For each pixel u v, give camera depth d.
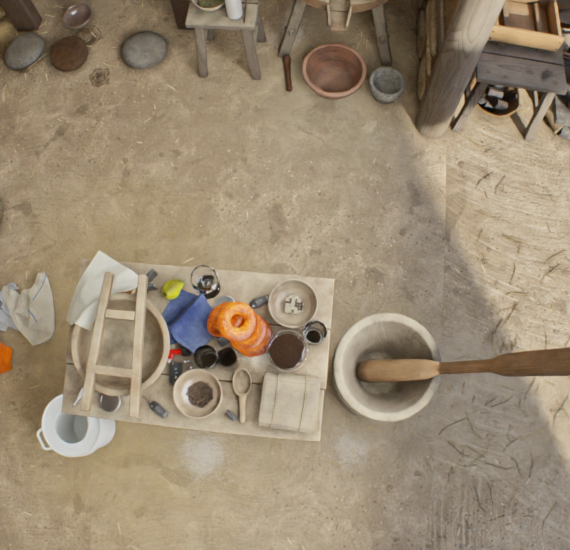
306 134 2.961
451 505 2.609
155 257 2.841
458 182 2.910
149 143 2.958
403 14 3.108
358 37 3.076
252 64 2.898
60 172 2.933
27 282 2.821
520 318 2.776
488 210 2.882
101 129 2.977
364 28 3.088
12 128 2.989
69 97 3.019
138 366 2.005
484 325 2.771
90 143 2.963
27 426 2.683
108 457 2.657
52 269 2.833
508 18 2.467
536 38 2.412
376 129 2.966
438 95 2.572
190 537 2.586
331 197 2.895
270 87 3.015
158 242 2.856
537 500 2.606
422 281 2.813
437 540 2.578
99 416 2.106
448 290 2.805
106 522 2.597
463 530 2.585
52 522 2.593
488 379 2.721
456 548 2.569
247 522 2.600
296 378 2.067
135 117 2.988
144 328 2.149
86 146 2.960
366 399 2.281
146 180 2.918
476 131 2.966
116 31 3.099
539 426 2.675
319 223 2.870
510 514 2.596
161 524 2.597
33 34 3.019
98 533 2.586
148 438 2.675
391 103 2.995
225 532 2.591
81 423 2.682
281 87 3.015
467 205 2.887
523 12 2.506
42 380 2.727
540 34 2.383
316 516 2.605
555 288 2.804
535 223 2.869
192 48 3.068
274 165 2.929
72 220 2.881
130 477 2.640
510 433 2.671
